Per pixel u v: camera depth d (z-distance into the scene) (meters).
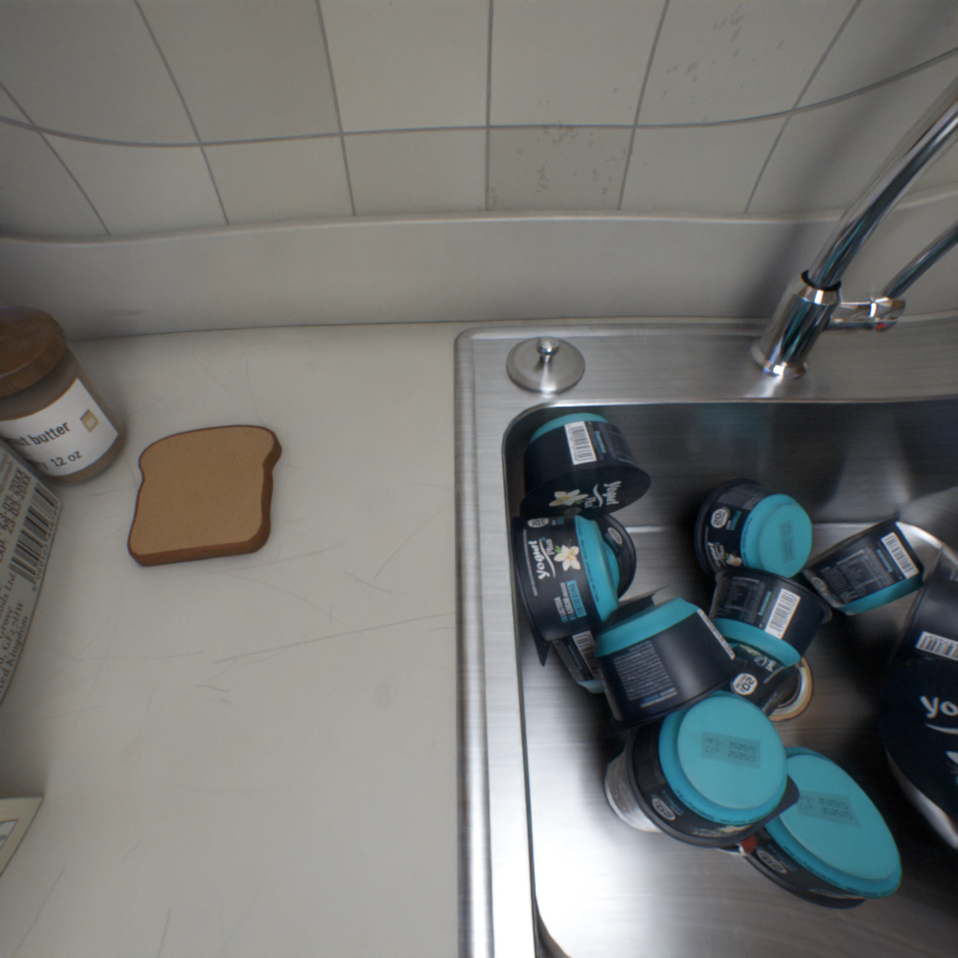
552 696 0.499
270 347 0.506
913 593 0.540
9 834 0.284
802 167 0.407
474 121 0.381
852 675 0.496
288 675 0.336
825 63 0.366
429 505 0.403
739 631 0.457
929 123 0.332
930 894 0.419
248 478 0.405
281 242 0.448
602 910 0.404
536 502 0.444
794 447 0.494
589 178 0.416
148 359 0.504
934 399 0.448
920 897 0.417
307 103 0.369
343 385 0.475
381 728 0.317
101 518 0.405
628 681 0.363
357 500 0.407
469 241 0.450
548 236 0.446
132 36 0.351
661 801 0.341
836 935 0.402
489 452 0.426
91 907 0.274
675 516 0.579
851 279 0.472
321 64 0.351
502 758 0.304
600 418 0.442
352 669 0.337
